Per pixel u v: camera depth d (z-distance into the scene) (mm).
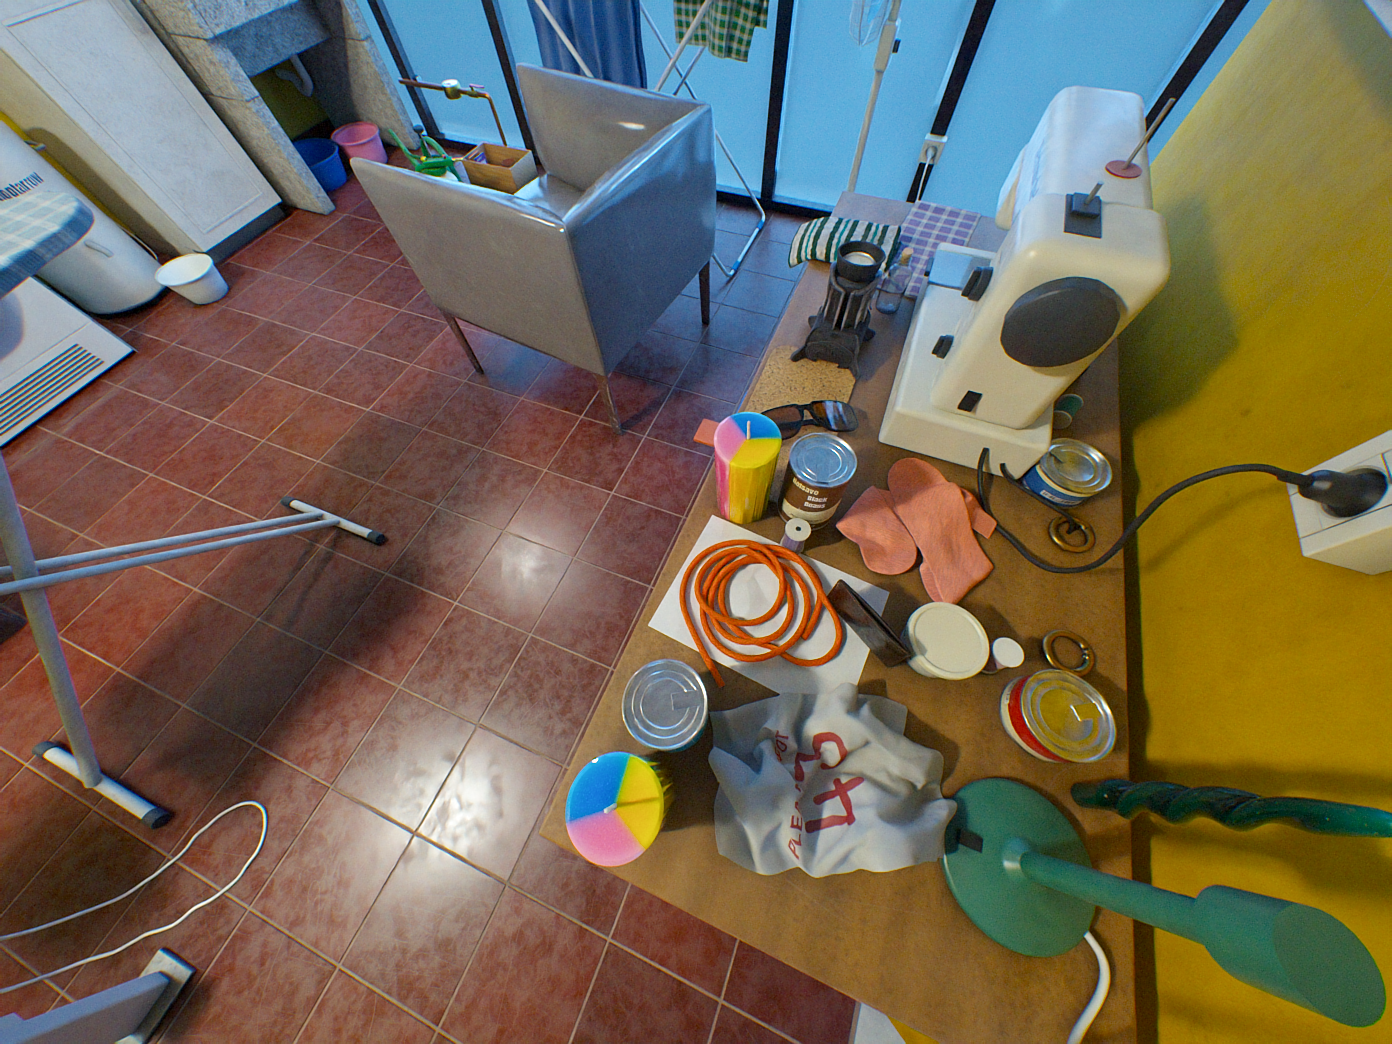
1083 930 393
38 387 1686
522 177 2391
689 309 1949
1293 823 284
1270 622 428
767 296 1979
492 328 1451
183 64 1907
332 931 1002
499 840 1074
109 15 1647
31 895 1043
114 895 1040
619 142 1344
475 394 1744
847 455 519
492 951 981
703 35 1602
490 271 1218
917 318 687
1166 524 586
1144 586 586
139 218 2040
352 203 2402
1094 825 440
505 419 1684
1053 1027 376
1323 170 539
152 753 1178
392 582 1387
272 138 2061
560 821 450
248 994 957
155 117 1820
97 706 1235
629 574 1383
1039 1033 374
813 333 695
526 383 1765
